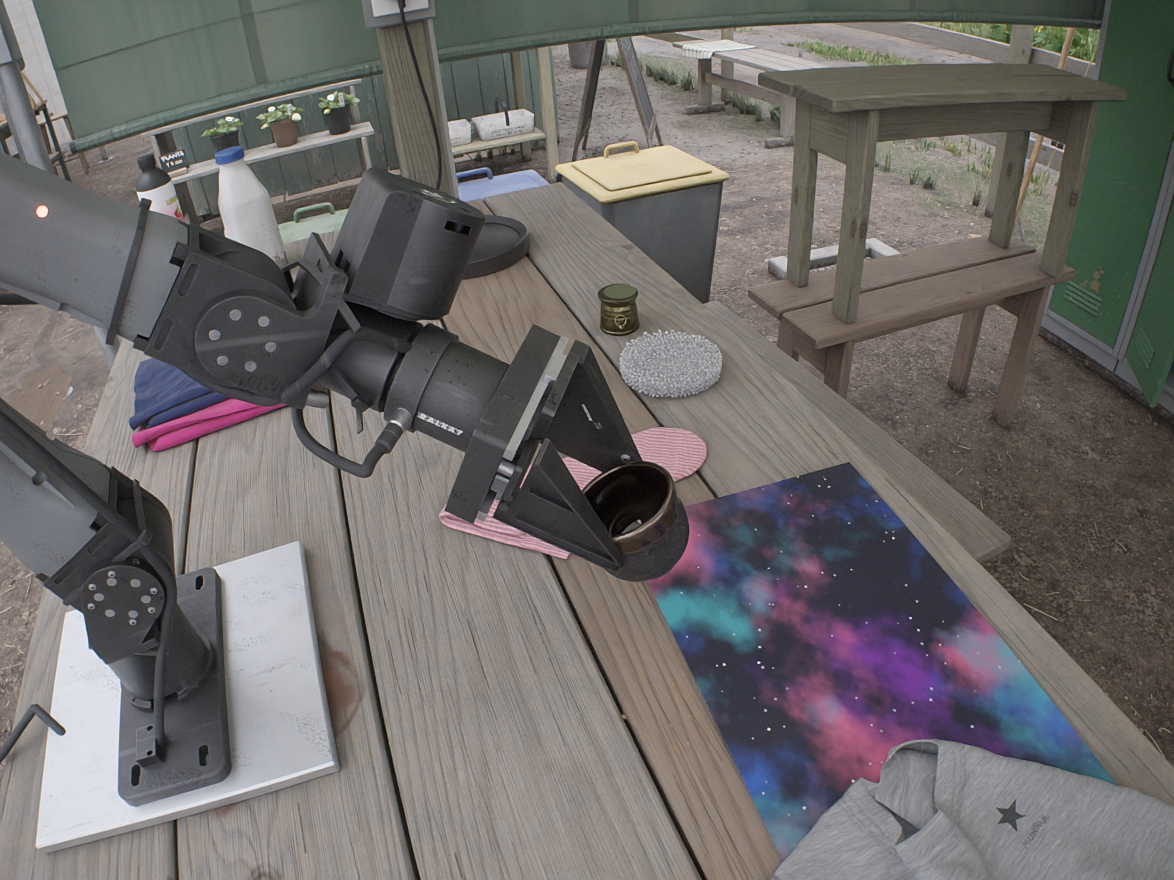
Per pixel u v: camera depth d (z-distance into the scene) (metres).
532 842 0.377
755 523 0.557
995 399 1.905
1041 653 0.442
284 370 0.352
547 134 3.337
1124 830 0.327
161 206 0.920
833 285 1.522
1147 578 1.366
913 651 0.453
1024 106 1.344
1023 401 1.889
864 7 1.440
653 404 0.695
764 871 0.355
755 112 4.425
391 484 0.628
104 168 5.322
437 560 0.553
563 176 2.027
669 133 4.158
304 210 1.813
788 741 0.412
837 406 1.180
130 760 0.395
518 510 0.416
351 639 0.496
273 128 2.888
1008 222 1.607
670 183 1.852
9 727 1.232
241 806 0.395
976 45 2.756
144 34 1.010
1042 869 0.318
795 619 0.483
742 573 0.519
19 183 0.260
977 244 1.672
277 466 0.659
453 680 0.466
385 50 1.044
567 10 1.255
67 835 0.361
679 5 1.317
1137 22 1.454
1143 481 1.598
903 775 0.375
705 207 1.932
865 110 1.143
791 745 0.410
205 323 0.320
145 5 0.984
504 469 0.393
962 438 1.783
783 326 1.596
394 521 0.590
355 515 0.599
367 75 1.191
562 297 0.891
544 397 0.411
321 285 0.348
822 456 0.619
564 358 0.414
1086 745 0.382
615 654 0.475
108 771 0.399
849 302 1.358
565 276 0.932
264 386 0.351
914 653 0.451
